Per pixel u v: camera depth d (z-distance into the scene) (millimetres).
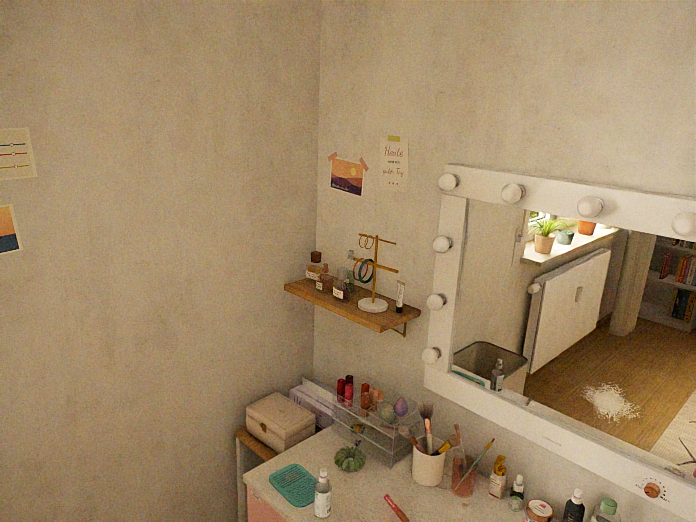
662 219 1015
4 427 1247
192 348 1565
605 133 1099
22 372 1245
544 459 1349
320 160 1722
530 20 1162
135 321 1415
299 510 1324
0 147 1103
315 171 1735
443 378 1474
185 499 1689
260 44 1475
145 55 1264
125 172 1298
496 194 1251
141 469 1544
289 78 1572
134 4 1219
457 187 1322
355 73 1545
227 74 1426
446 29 1310
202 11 1335
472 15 1255
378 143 1535
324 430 1633
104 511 1492
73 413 1357
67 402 1339
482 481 1448
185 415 1607
